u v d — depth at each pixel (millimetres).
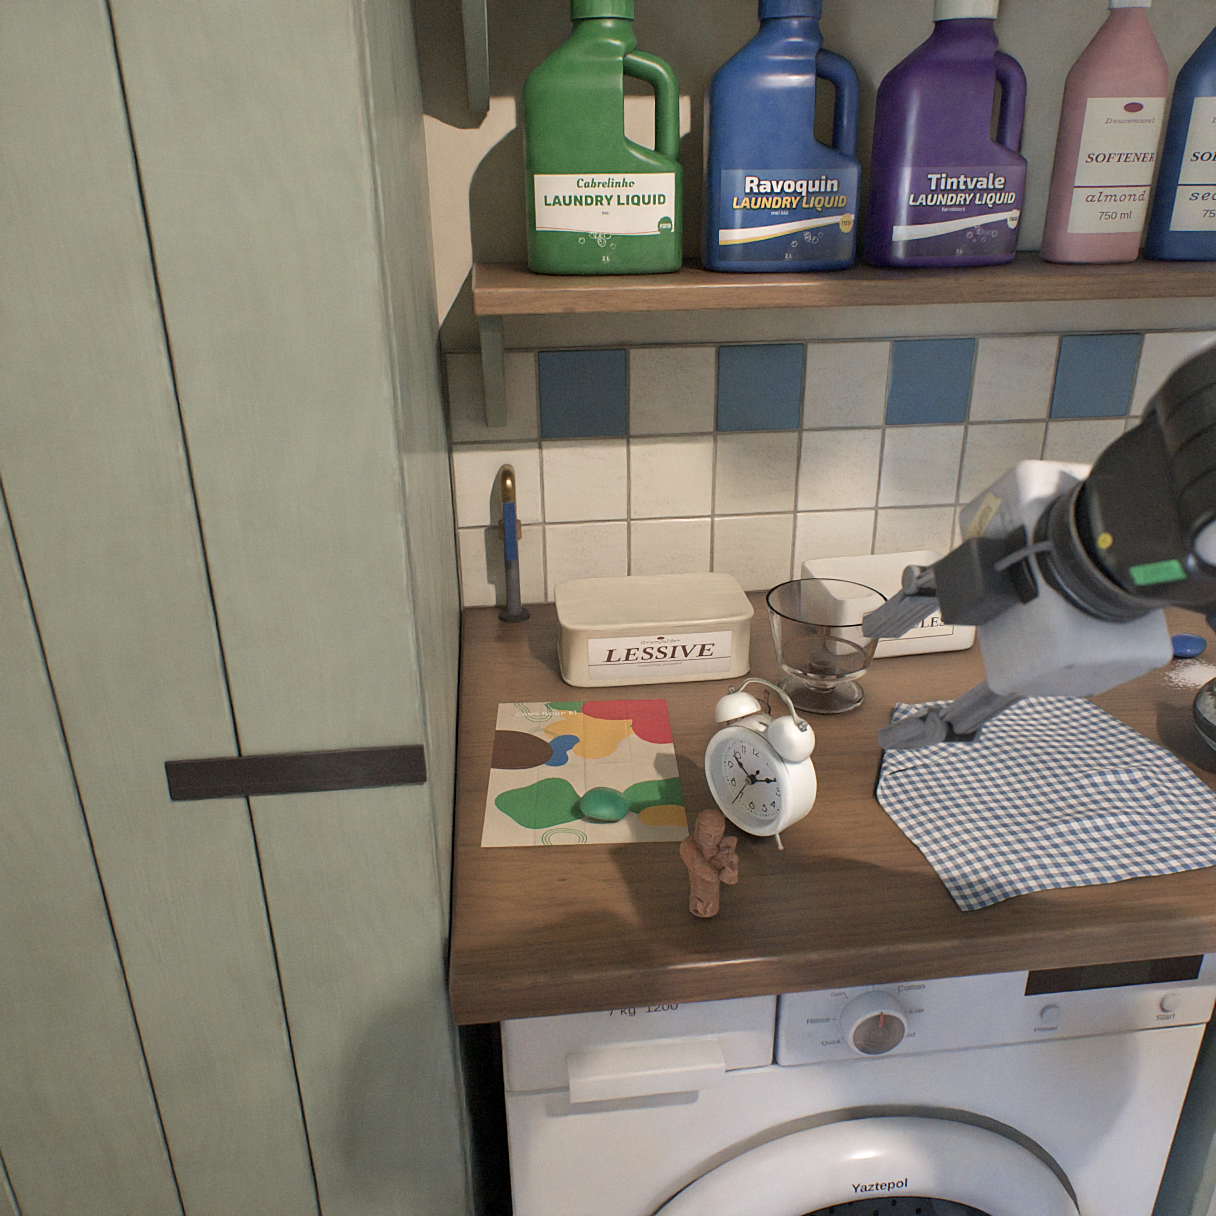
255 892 710
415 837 708
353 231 554
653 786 925
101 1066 753
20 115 515
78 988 724
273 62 519
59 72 510
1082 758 960
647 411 1214
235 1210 825
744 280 962
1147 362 1261
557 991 719
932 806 893
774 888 798
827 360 1215
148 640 630
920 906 778
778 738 792
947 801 899
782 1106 880
